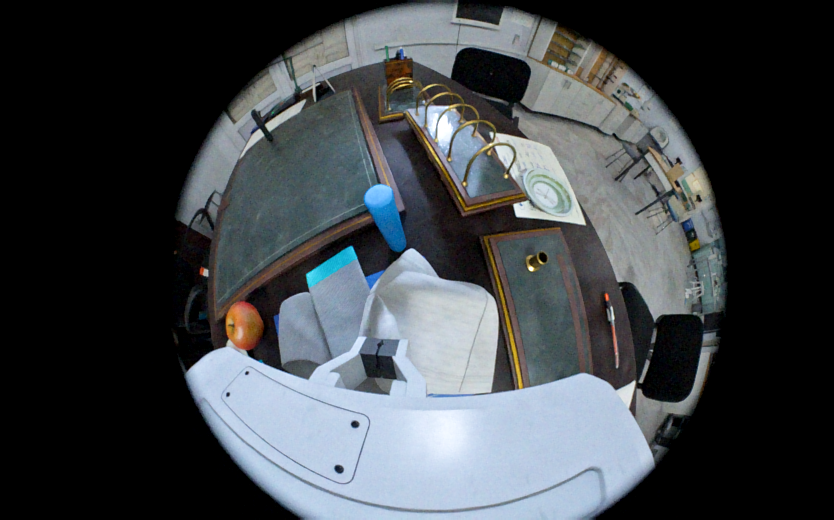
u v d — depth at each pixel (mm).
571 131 1557
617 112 1143
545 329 195
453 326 184
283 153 228
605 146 1664
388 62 194
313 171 219
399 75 244
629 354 216
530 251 214
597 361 209
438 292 184
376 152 235
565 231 248
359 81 344
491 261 212
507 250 211
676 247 1501
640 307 545
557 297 205
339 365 69
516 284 203
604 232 1189
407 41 550
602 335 218
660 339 481
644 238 1294
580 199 1231
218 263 166
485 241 216
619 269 1131
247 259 178
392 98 277
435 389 177
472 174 208
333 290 196
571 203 236
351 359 76
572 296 207
